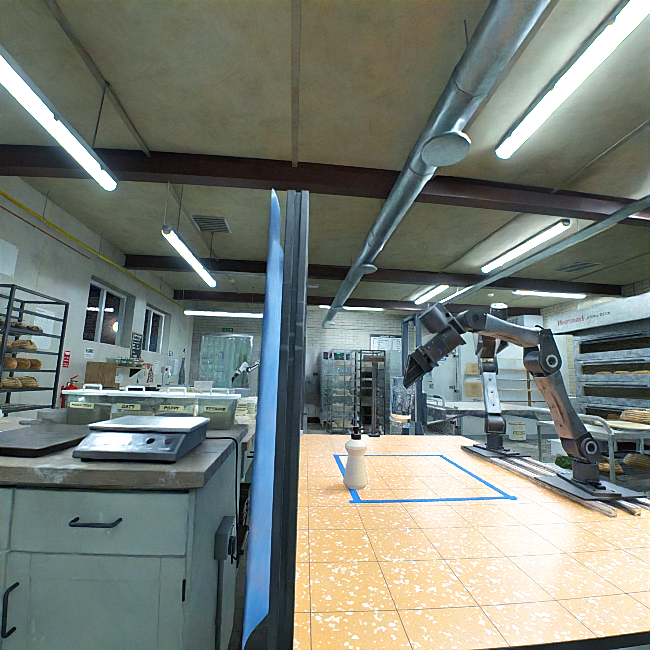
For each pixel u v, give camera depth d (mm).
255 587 388
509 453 1226
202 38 1624
